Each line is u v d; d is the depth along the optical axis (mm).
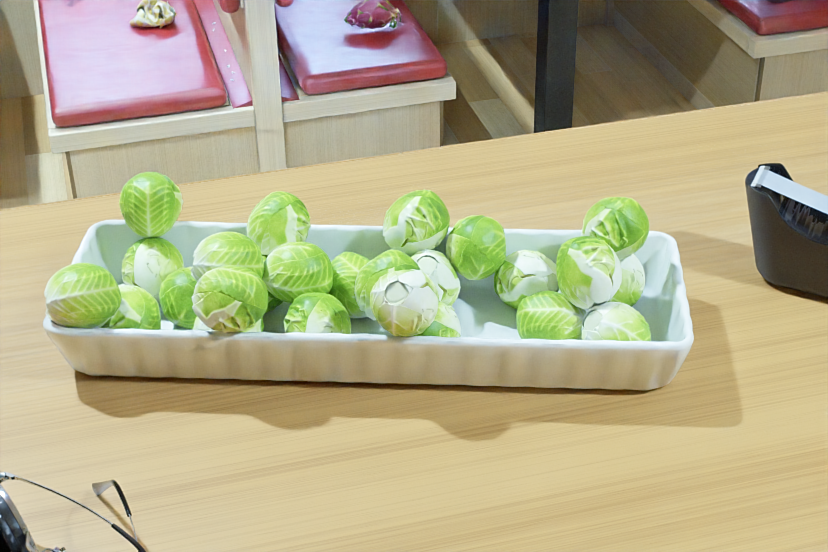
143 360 772
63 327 761
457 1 4251
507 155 1007
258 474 720
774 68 3469
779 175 849
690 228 919
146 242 829
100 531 686
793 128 1037
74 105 3038
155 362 772
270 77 3085
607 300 765
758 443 736
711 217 931
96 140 3063
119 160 3117
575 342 743
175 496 706
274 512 696
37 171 3658
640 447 734
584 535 679
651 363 748
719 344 810
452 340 747
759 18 3405
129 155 3117
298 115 3165
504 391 776
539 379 765
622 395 771
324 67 3181
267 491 709
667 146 1016
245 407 766
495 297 842
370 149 3277
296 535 682
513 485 710
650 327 814
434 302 740
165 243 832
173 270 827
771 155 1002
